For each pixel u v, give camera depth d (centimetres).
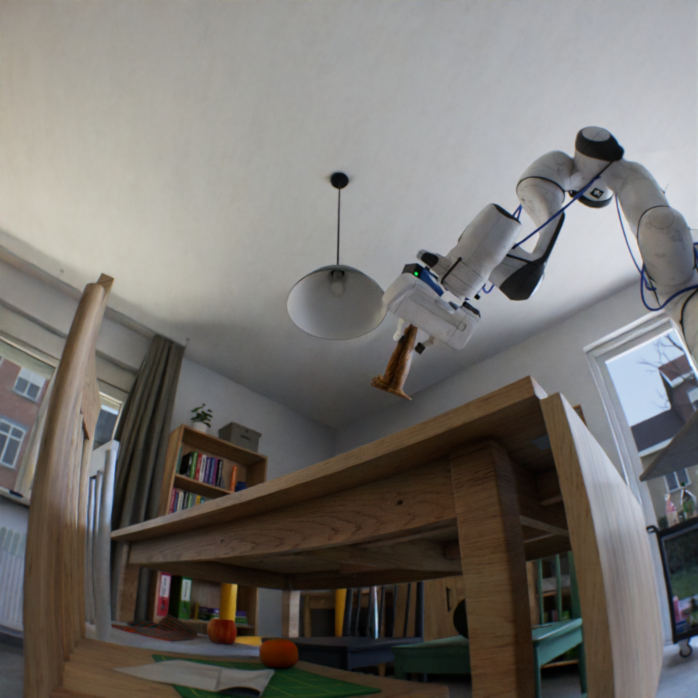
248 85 158.4
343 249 247.4
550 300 282.4
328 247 245.9
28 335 236.6
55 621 21.3
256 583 139.8
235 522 71.5
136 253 240.8
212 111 167.9
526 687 27.5
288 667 49.2
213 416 336.7
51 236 219.1
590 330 278.9
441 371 359.8
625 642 23.9
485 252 65.1
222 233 233.5
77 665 26.7
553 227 73.3
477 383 340.7
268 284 270.9
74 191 194.3
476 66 149.4
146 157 184.7
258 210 221.2
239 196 212.4
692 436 40.9
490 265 66.9
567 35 127.5
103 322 286.8
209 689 29.6
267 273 262.6
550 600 204.0
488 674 29.0
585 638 21.6
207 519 73.5
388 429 393.9
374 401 402.0
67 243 226.2
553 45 133.6
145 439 254.5
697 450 46.2
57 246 226.9
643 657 30.8
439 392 367.6
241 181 204.3
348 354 337.8
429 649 81.0
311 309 160.6
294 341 322.8
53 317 252.2
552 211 73.6
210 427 309.7
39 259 233.8
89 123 160.6
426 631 222.6
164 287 268.5
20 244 219.5
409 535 64.3
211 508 67.8
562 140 177.1
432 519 43.3
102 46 126.8
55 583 23.0
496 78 153.4
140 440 242.3
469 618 33.5
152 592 209.0
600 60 134.2
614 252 238.9
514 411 37.1
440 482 44.8
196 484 269.5
